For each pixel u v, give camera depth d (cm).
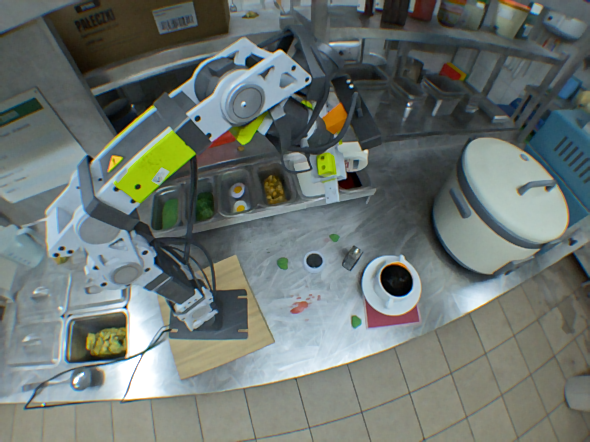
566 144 48.6
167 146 19.3
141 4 37.5
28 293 56.7
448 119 96.7
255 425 109.9
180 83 225.2
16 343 47.7
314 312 60.2
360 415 112.7
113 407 107.2
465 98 96.4
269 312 60.1
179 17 42.7
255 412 113.9
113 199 19.0
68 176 56.8
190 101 20.5
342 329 57.8
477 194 49.9
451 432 102.4
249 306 59.6
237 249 69.4
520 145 100.2
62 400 42.8
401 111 93.6
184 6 40.9
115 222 19.4
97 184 21.7
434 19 67.8
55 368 47.0
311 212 76.1
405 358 129.2
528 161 53.1
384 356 130.6
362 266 66.7
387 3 51.8
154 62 46.1
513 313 138.2
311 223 74.0
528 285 148.6
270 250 69.3
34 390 41.7
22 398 41.0
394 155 90.3
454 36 55.9
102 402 107.8
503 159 52.6
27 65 31.2
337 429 108.8
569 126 46.3
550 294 143.0
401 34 54.2
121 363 50.4
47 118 41.4
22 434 88.0
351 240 71.0
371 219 74.8
